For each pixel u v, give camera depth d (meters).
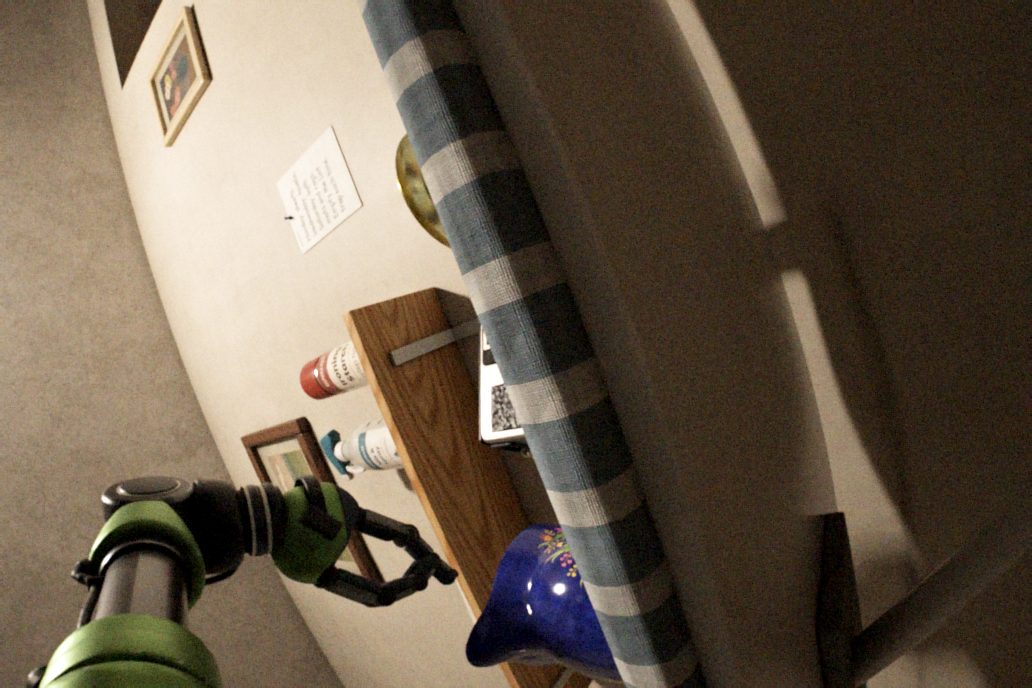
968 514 0.391
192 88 0.885
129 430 1.106
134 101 1.075
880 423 0.425
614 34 0.188
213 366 1.147
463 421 0.658
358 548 0.968
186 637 0.174
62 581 0.889
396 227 0.687
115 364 1.113
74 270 1.068
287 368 0.946
